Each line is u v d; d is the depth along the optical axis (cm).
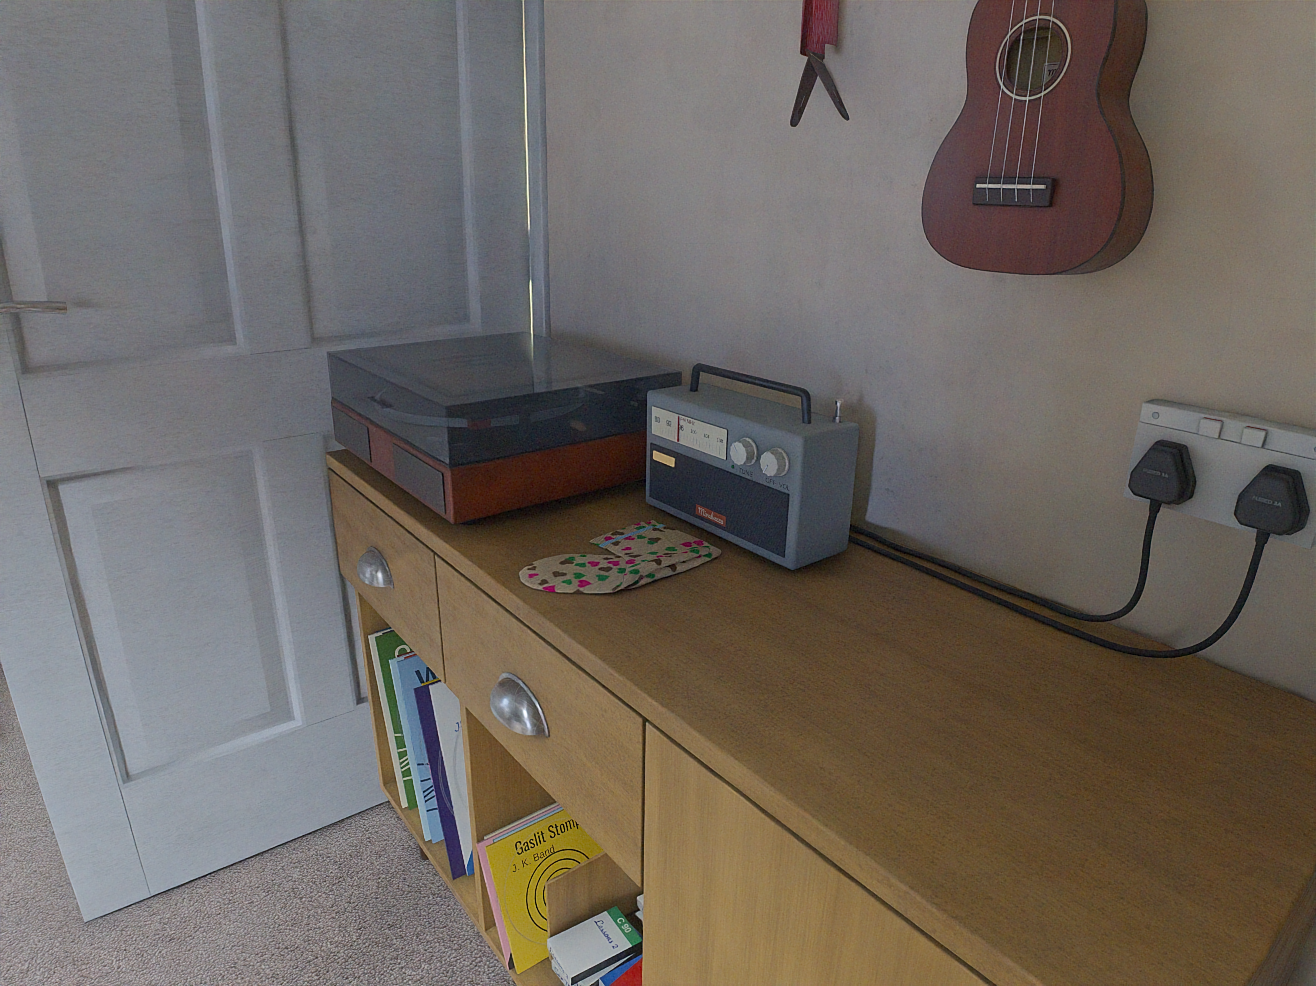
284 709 143.7
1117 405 72.8
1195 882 45.3
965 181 71.7
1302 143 57.8
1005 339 80.3
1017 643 71.5
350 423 114.6
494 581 82.5
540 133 136.7
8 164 99.6
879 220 89.2
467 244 141.8
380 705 139.2
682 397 94.2
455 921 134.7
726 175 106.2
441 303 141.2
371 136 126.4
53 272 105.6
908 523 94.0
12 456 107.9
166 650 127.9
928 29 79.9
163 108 108.3
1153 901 44.1
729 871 59.2
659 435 96.9
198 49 109.5
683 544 90.6
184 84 109.2
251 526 131.7
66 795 123.3
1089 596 78.3
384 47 123.8
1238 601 63.0
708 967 64.2
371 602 118.9
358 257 130.3
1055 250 66.5
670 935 68.0
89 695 121.9
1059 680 65.8
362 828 154.8
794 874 53.3
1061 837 49.1
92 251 107.8
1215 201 63.3
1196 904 43.8
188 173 112.4
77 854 126.5
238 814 142.3
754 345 108.3
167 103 108.4
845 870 49.3
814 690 64.5
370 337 135.0
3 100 97.3
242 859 145.0
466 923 134.4
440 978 124.2
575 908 110.2
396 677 127.0
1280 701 62.5
